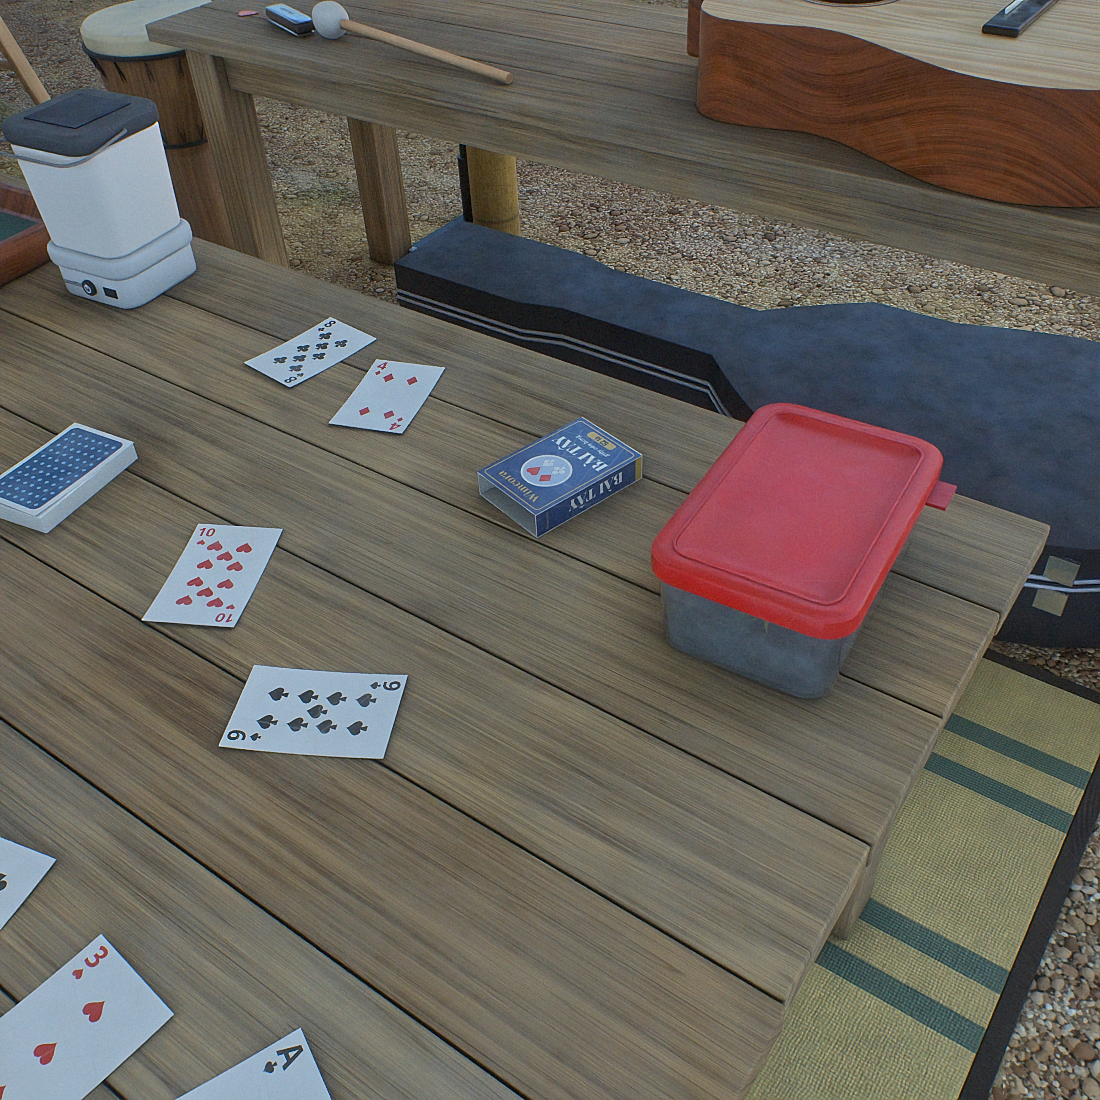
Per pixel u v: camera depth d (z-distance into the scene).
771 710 0.598
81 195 0.899
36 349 0.924
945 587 0.663
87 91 0.944
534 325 1.580
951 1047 0.895
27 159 0.881
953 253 1.076
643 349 1.500
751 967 0.488
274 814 0.560
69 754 0.596
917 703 0.597
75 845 0.552
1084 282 1.019
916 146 1.015
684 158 1.142
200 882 0.533
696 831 0.542
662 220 2.078
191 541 0.724
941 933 0.969
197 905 0.523
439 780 0.572
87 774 0.585
